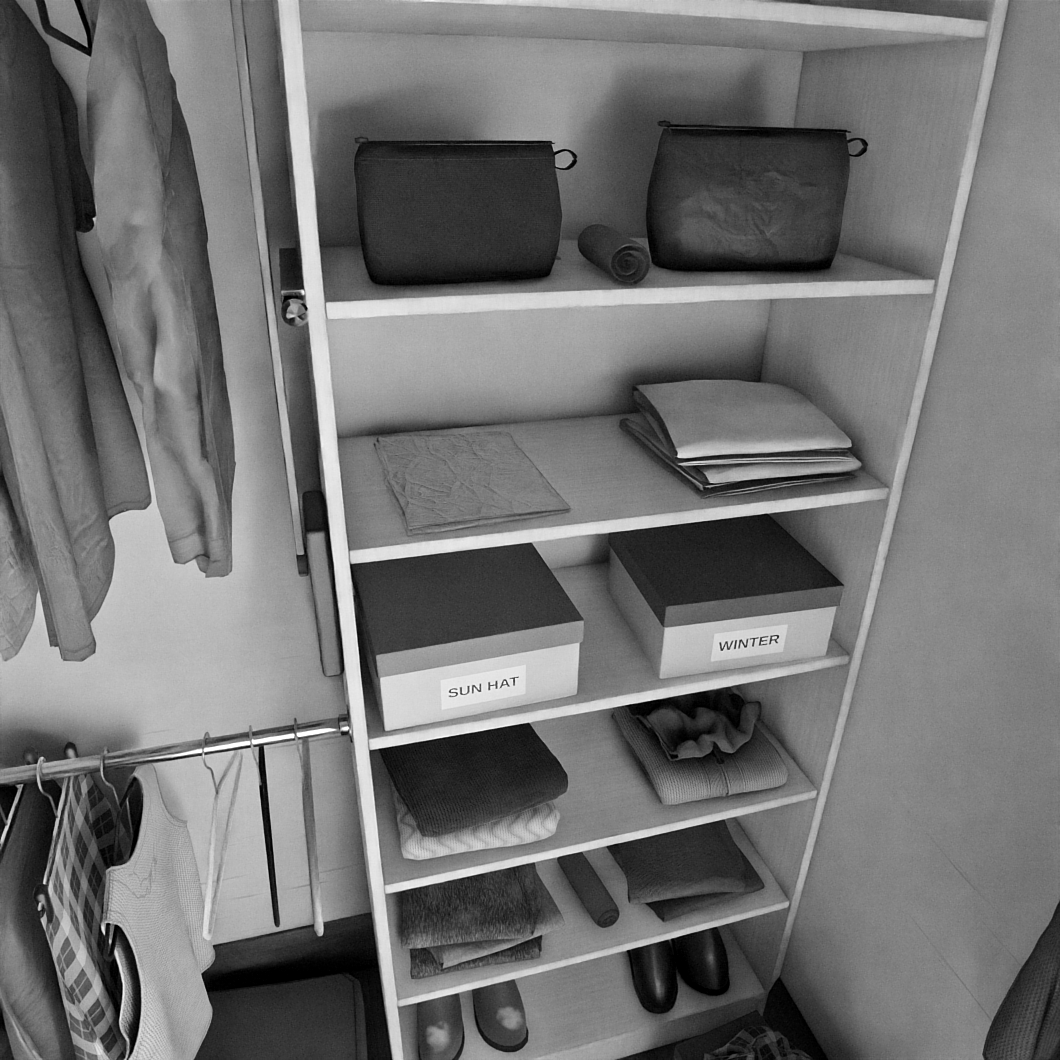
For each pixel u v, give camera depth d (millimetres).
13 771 1126
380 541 1030
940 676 1174
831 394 1315
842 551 1334
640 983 1720
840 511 1328
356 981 1778
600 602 1472
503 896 1505
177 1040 1366
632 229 1328
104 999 1197
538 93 1197
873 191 1161
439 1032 1576
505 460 1253
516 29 1036
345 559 1005
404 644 1117
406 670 1119
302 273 878
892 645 1270
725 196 1022
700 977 1739
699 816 1421
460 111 1180
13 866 1170
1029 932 1054
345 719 1239
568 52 1183
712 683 1281
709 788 1430
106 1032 1200
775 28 937
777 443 1154
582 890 1587
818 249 1075
